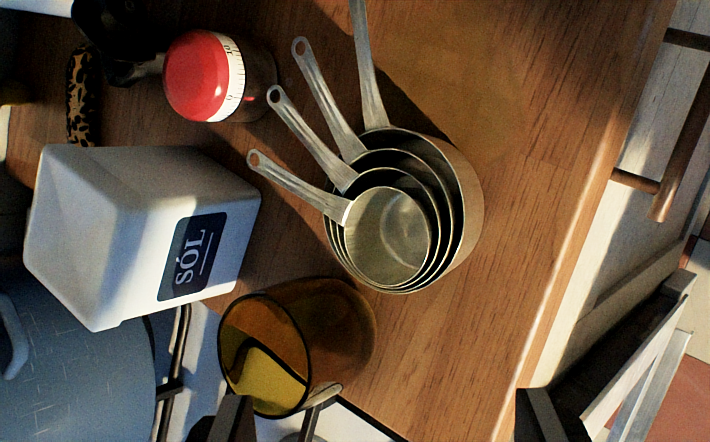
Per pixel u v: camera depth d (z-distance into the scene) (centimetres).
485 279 39.4
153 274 43.9
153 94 55.7
